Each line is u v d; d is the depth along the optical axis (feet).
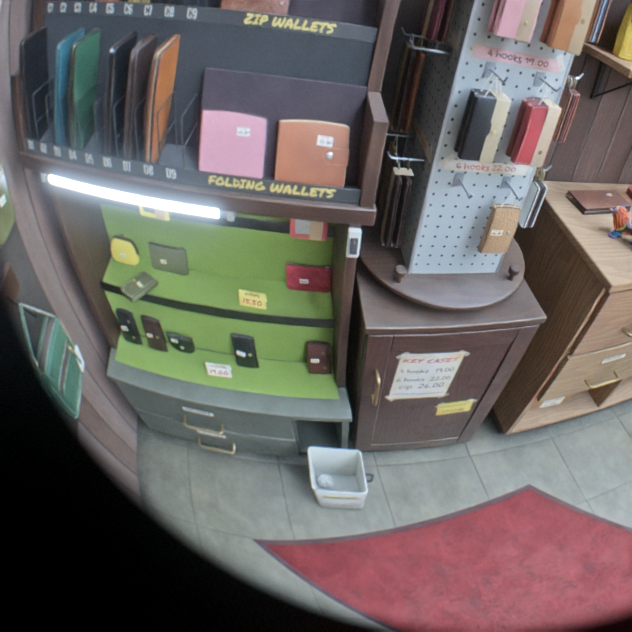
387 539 2.421
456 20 2.439
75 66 1.230
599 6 2.511
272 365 2.926
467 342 2.832
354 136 2.112
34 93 1.140
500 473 3.585
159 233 2.603
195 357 2.596
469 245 2.903
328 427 3.423
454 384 3.095
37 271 1.316
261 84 1.899
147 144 1.550
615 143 4.354
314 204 1.921
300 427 3.285
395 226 2.768
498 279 3.038
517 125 2.495
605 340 3.365
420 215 2.665
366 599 1.526
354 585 1.684
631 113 4.256
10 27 0.981
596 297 3.089
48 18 1.239
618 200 4.055
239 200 1.771
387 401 2.961
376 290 2.808
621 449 4.066
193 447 2.513
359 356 2.782
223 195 1.734
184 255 2.714
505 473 3.594
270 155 1.952
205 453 2.534
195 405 2.217
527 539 2.689
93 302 1.902
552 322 3.560
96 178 1.423
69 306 1.714
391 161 2.766
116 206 2.367
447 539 2.582
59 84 1.207
